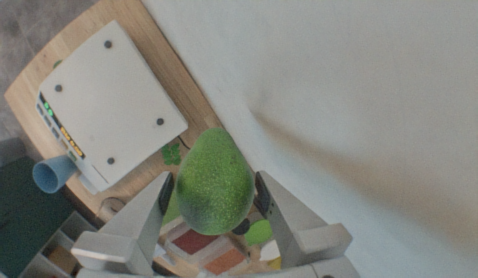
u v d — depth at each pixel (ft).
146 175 1.489
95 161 1.072
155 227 0.262
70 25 0.938
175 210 1.482
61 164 0.992
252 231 1.767
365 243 0.350
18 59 2.309
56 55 0.963
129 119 1.093
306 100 0.264
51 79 0.820
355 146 0.218
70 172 1.087
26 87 0.912
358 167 0.237
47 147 1.108
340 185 0.325
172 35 0.940
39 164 0.871
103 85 0.976
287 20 0.180
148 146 1.180
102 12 1.009
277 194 0.317
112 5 1.020
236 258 1.855
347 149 0.240
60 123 0.932
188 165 0.384
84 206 3.824
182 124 1.220
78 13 2.650
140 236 0.199
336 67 0.167
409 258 0.198
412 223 0.167
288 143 0.459
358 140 0.205
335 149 0.271
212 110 1.535
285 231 0.244
